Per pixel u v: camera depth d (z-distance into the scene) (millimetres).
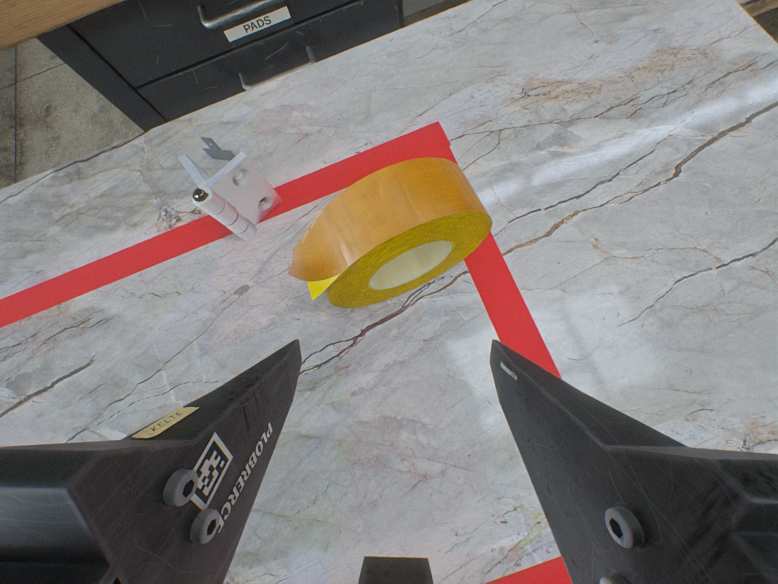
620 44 353
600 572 70
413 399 285
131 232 371
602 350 276
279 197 350
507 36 375
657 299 281
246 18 486
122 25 446
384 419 284
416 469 271
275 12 490
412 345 298
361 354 302
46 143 1557
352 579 256
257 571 266
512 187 326
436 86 370
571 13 372
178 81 535
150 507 59
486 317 296
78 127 1557
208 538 71
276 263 337
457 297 304
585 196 314
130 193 386
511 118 347
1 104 1672
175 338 330
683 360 267
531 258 305
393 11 545
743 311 270
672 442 67
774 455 52
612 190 312
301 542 268
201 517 71
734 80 325
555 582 240
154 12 444
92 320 348
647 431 70
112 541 52
